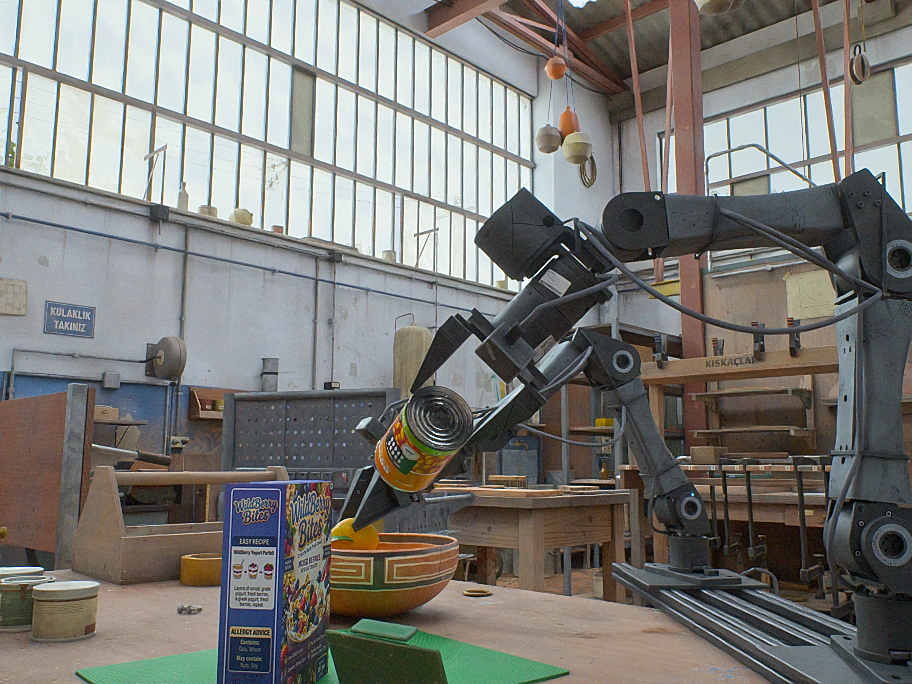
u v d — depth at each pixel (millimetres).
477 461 7527
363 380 6672
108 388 5125
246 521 735
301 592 768
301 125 6848
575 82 9236
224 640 723
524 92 9155
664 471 1320
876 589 747
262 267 5997
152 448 5298
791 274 5189
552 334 774
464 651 945
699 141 5798
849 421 764
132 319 5283
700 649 973
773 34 8672
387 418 2488
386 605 1110
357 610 1115
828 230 771
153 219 5400
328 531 853
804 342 5085
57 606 1005
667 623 1131
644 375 3029
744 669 879
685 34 5884
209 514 4880
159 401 5364
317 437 2600
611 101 9802
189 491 5025
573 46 9192
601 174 9708
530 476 7653
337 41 7214
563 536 3146
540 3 8643
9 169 4795
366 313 6767
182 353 5183
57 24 5404
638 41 9290
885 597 735
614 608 1248
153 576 1511
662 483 1321
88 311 5075
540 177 9103
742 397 5325
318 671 813
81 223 5101
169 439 5138
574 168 9290
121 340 5216
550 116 9098
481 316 764
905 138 7698
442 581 1151
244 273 5938
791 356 2652
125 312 5253
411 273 7200
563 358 1308
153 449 5302
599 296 778
